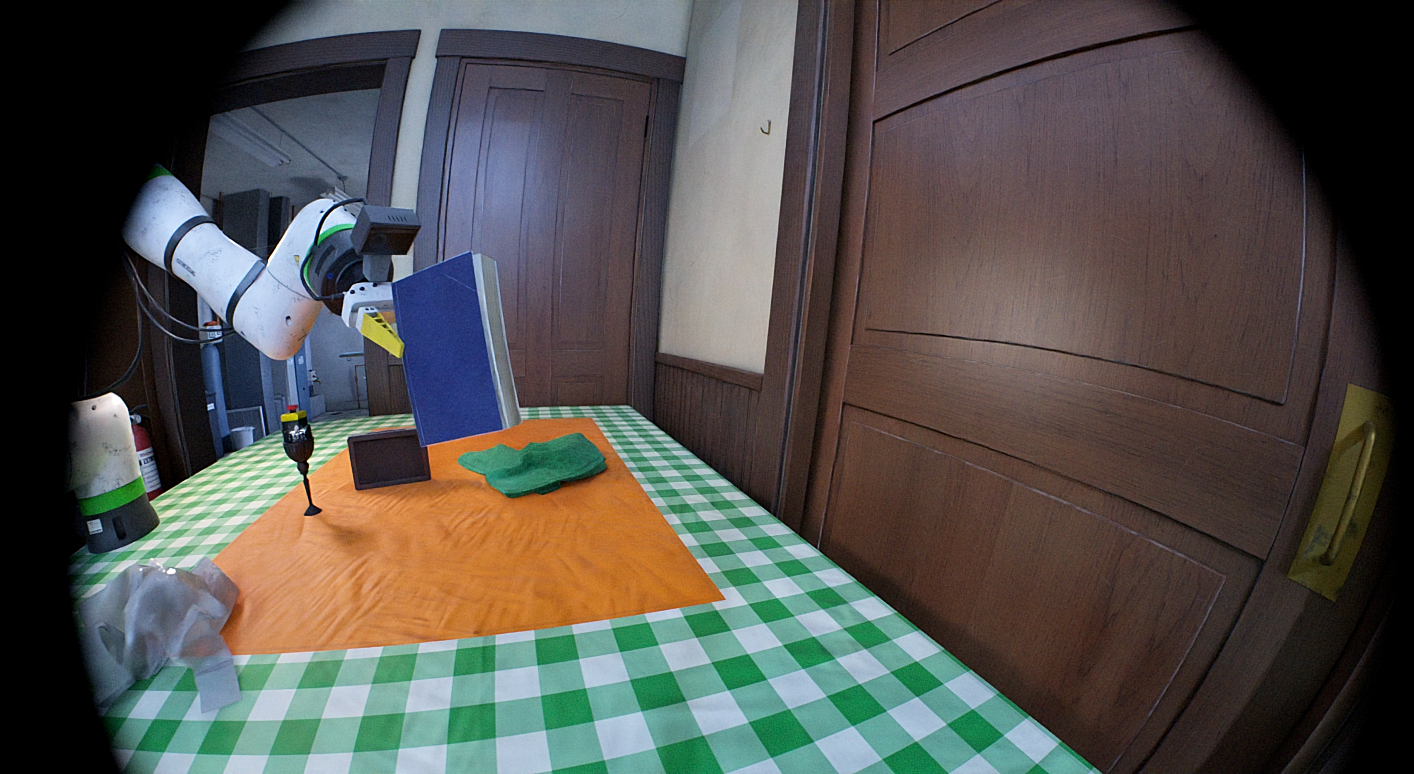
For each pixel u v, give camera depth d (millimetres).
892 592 729
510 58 1033
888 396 701
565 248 1435
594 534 603
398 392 1346
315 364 4428
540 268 1424
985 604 556
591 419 1358
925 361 620
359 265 370
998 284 488
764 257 908
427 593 420
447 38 897
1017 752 289
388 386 1317
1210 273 253
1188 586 310
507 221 1309
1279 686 210
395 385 1333
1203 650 292
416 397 386
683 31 1221
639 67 1222
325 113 1648
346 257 353
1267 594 232
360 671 297
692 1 1166
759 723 321
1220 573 280
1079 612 427
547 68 1118
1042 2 285
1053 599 460
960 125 473
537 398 1597
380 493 655
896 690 363
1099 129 306
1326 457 179
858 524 803
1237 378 251
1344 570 164
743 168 953
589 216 1422
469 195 1211
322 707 250
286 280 362
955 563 603
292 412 1036
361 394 4883
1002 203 453
